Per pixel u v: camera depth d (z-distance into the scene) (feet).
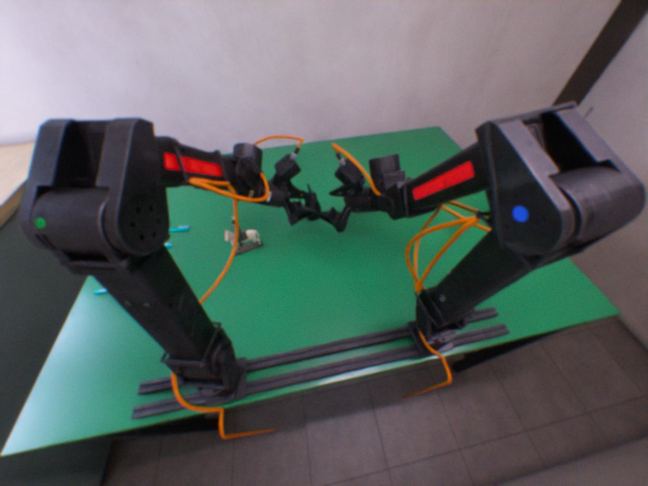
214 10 2.606
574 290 1.847
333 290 1.902
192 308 0.971
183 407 1.388
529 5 3.104
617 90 3.903
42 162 0.617
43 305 2.703
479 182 0.780
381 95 3.669
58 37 2.526
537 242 0.594
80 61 2.711
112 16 2.488
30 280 2.616
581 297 1.810
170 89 3.095
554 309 1.758
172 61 2.878
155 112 3.266
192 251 2.179
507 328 1.683
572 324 1.687
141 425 1.389
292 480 3.193
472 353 3.363
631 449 3.070
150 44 2.720
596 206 0.536
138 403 1.457
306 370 1.493
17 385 2.347
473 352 3.483
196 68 2.977
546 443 3.352
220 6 2.591
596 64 6.044
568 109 0.660
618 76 3.861
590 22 3.392
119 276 0.686
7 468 2.162
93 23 2.499
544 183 0.551
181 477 3.232
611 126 4.060
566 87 6.801
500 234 0.693
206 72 3.029
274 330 1.718
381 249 2.140
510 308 1.773
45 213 0.587
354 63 3.265
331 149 3.179
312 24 2.859
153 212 0.698
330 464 3.285
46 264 2.806
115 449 3.428
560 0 3.119
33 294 2.622
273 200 1.740
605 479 2.508
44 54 2.605
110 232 0.589
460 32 3.206
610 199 0.544
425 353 1.518
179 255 2.154
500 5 3.049
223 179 1.203
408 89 3.673
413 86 3.652
